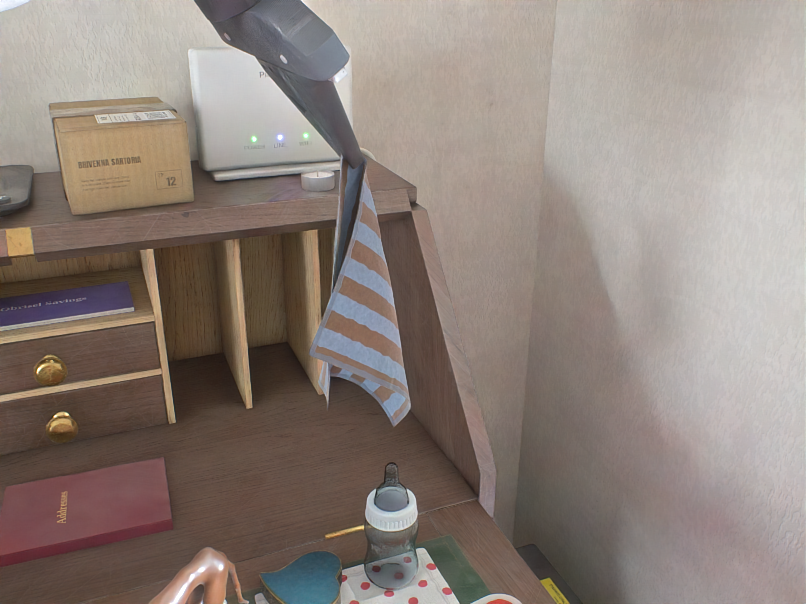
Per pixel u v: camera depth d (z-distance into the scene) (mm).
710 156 910
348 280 579
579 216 1180
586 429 1248
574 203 1187
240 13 458
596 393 1206
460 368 829
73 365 863
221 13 459
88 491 794
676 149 962
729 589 988
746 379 908
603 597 1274
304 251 960
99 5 928
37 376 821
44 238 740
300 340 1056
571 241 1210
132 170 790
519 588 693
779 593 909
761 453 903
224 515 782
